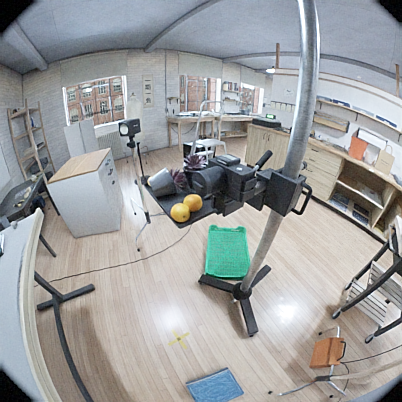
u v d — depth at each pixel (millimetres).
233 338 840
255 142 2793
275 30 1450
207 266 1352
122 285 1140
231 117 4252
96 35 1212
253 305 1051
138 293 1102
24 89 1173
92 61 1941
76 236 1495
